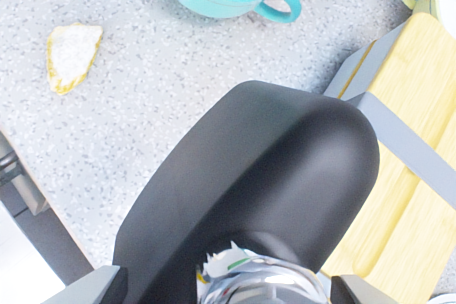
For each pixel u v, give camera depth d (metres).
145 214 0.189
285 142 0.126
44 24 0.374
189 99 0.399
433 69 0.357
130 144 0.380
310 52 0.440
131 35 0.393
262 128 0.143
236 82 0.414
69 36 0.357
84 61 0.356
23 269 0.456
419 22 0.360
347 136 0.125
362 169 0.126
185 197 0.154
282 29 0.435
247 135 0.149
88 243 0.359
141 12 0.399
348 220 0.128
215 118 0.202
